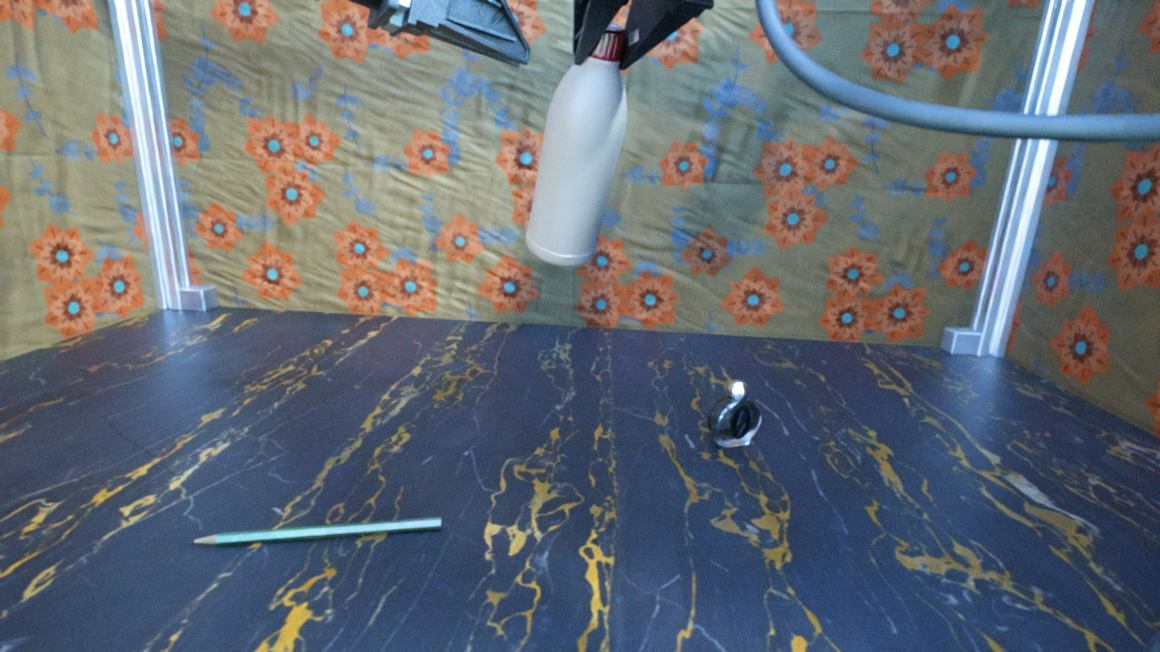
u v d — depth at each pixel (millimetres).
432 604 387
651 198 954
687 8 425
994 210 931
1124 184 750
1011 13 859
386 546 441
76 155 845
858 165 924
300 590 394
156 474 521
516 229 979
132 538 439
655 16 442
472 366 810
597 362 847
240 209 994
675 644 364
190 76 942
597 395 731
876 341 997
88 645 347
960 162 915
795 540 469
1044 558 463
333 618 373
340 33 913
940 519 507
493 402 698
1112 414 747
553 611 385
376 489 512
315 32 915
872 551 460
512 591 401
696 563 437
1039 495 552
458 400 699
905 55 880
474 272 1002
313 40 918
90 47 859
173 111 958
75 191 846
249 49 927
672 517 491
